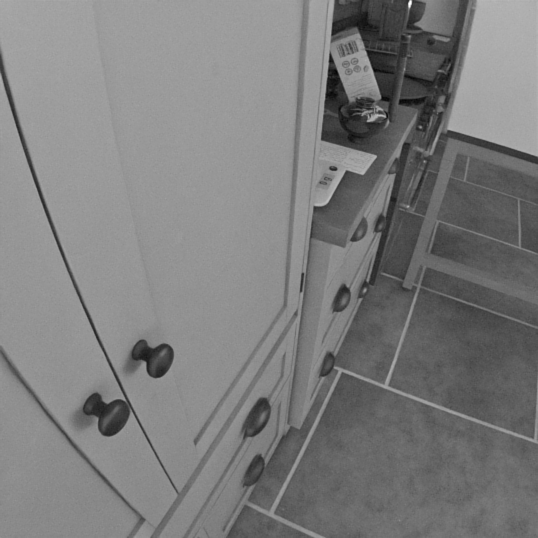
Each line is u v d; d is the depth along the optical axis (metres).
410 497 1.175
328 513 1.141
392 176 1.297
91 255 0.252
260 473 0.975
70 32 0.178
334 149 0.935
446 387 1.488
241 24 0.326
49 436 0.270
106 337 0.292
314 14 0.434
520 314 1.776
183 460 0.520
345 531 1.098
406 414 1.404
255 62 0.372
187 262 0.386
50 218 0.213
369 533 1.092
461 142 1.347
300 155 0.551
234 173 0.413
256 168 0.457
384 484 1.210
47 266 0.220
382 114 0.912
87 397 0.290
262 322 0.671
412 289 1.884
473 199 2.516
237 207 0.446
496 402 1.432
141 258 0.304
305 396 1.107
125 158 0.262
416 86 1.388
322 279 0.801
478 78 1.175
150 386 0.377
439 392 1.471
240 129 0.392
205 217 0.389
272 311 0.704
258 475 0.968
